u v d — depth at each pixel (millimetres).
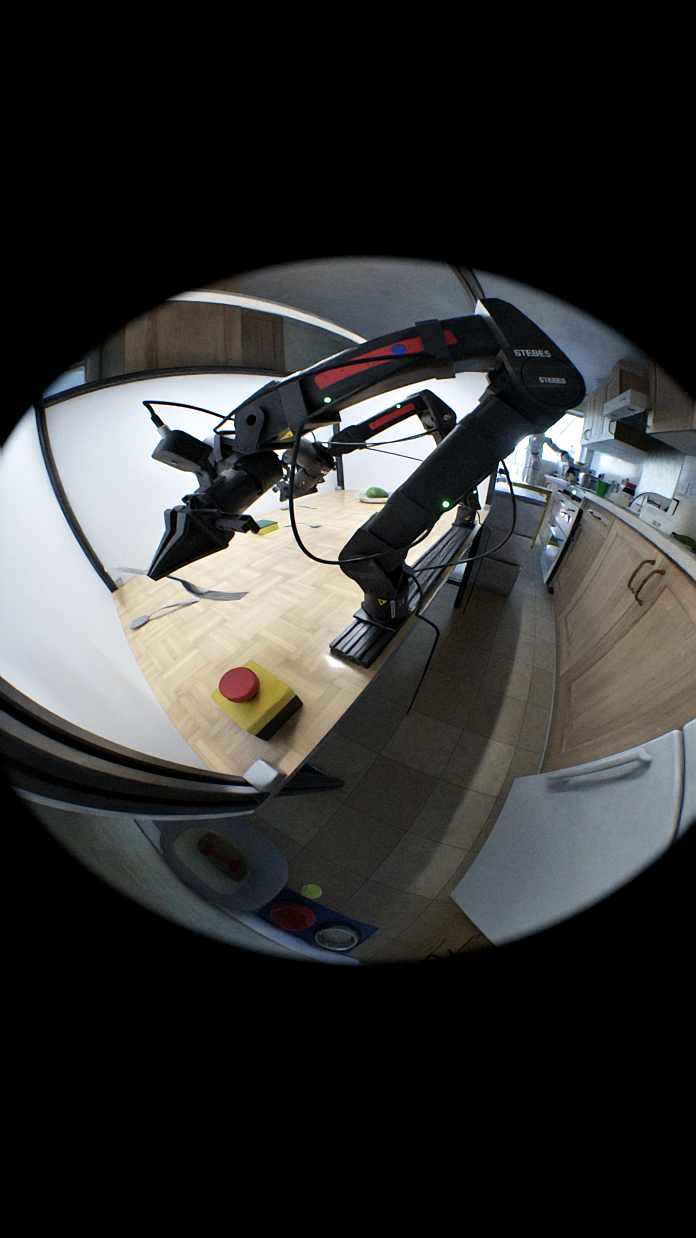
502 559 1349
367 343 85
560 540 1229
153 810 54
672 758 104
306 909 214
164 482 512
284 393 127
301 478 474
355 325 719
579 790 269
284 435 178
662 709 207
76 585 205
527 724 779
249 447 171
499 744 732
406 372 105
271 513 915
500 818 453
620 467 1050
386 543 229
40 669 54
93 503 341
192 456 136
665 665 248
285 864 359
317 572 484
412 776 673
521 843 276
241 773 181
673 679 210
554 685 897
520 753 683
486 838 433
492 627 1252
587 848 116
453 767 685
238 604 408
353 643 303
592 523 833
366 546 237
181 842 304
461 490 172
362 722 862
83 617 177
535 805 366
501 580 1416
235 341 331
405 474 1024
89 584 286
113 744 57
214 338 264
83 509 320
